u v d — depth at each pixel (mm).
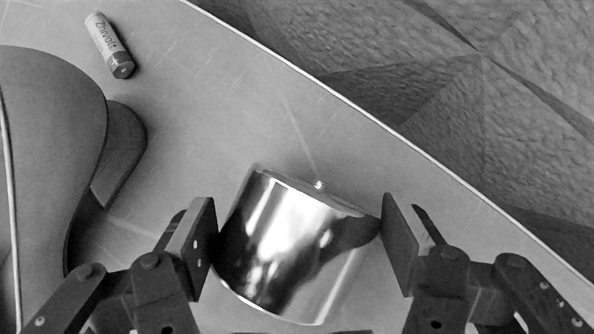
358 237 109
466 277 75
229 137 170
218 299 167
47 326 61
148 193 174
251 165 123
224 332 165
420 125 425
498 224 152
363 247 113
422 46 248
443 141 395
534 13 144
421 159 158
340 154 163
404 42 258
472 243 153
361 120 163
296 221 103
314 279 104
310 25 327
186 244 94
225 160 170
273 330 162
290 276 103
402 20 237
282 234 104
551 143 232
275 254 104
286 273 103
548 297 65
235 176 169
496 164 319
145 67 179
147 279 78
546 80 171
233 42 173
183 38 177
